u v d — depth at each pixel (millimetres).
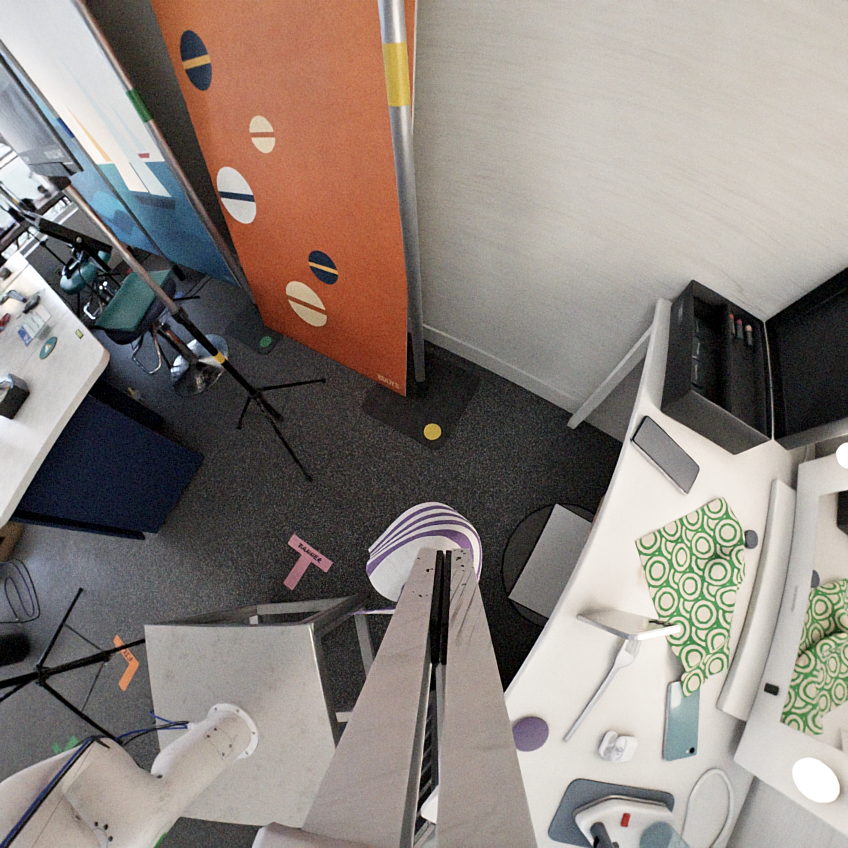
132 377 1600
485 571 1148
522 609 1078
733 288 524
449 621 72
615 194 542
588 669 398
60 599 1118
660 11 240
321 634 590
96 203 1451
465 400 1397
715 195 409
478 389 1419
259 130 662
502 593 1113
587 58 346
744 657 347
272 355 1556
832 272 350
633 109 378
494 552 1171
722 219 434
